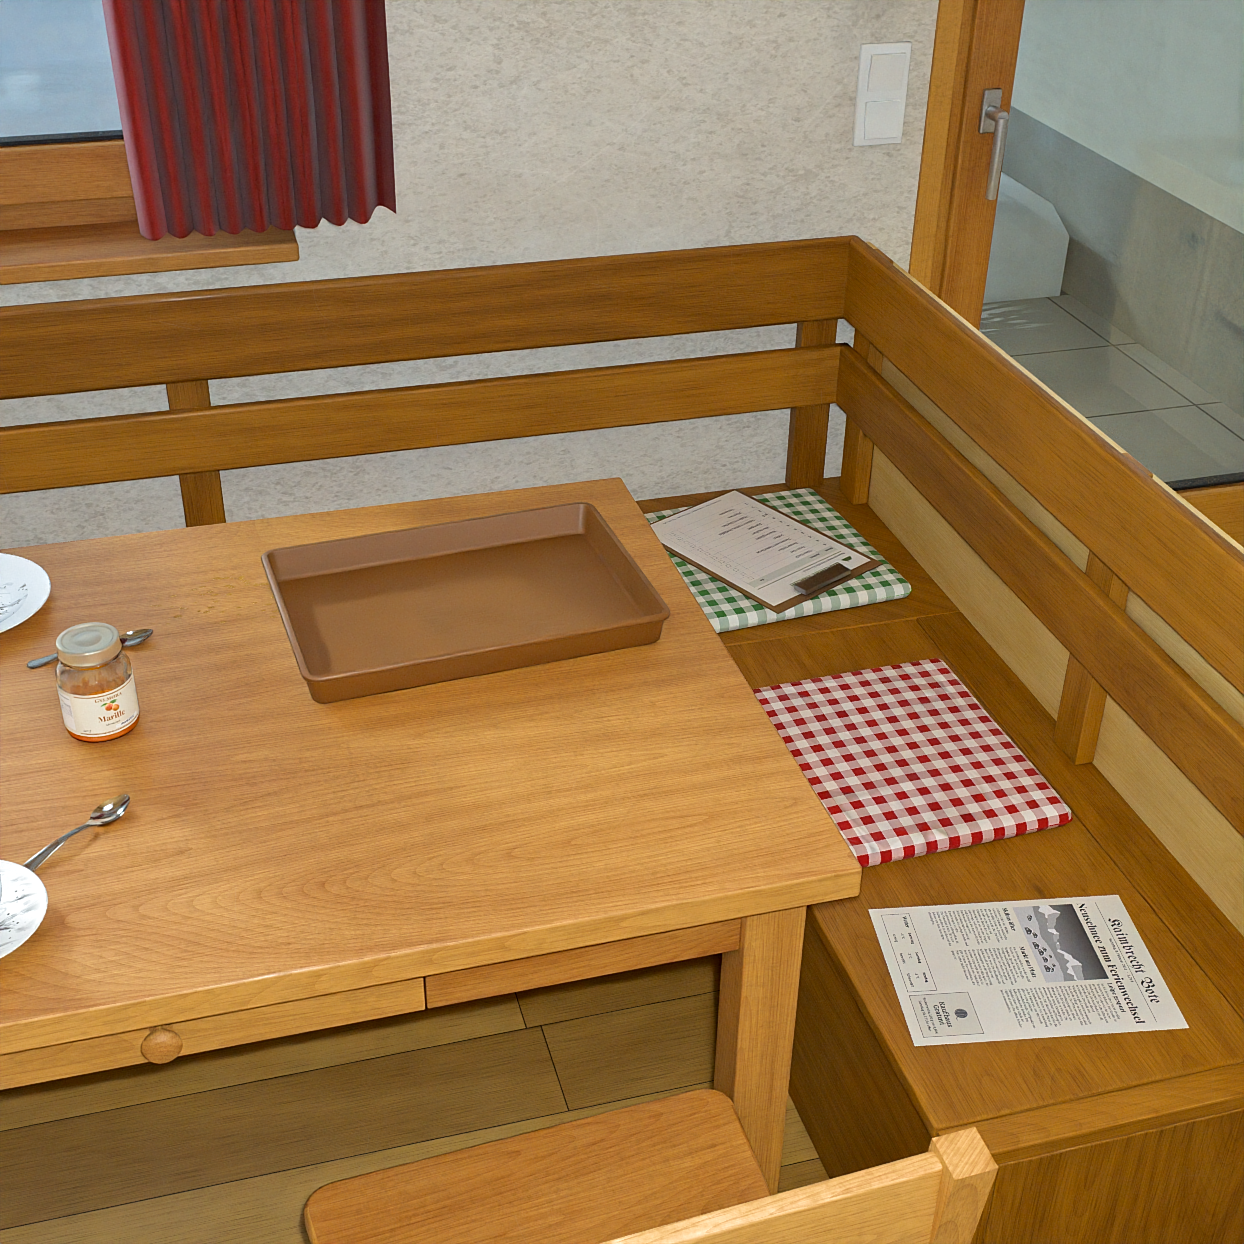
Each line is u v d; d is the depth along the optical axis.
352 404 2.456
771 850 1.498
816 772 2.062
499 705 1.687
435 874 1.464
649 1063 2.268
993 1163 1.067
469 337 2.451
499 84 2.336
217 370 2.372
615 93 2.388
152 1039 1.379
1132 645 1.913
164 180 2.195
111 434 2.379
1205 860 1.917
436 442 2.526
